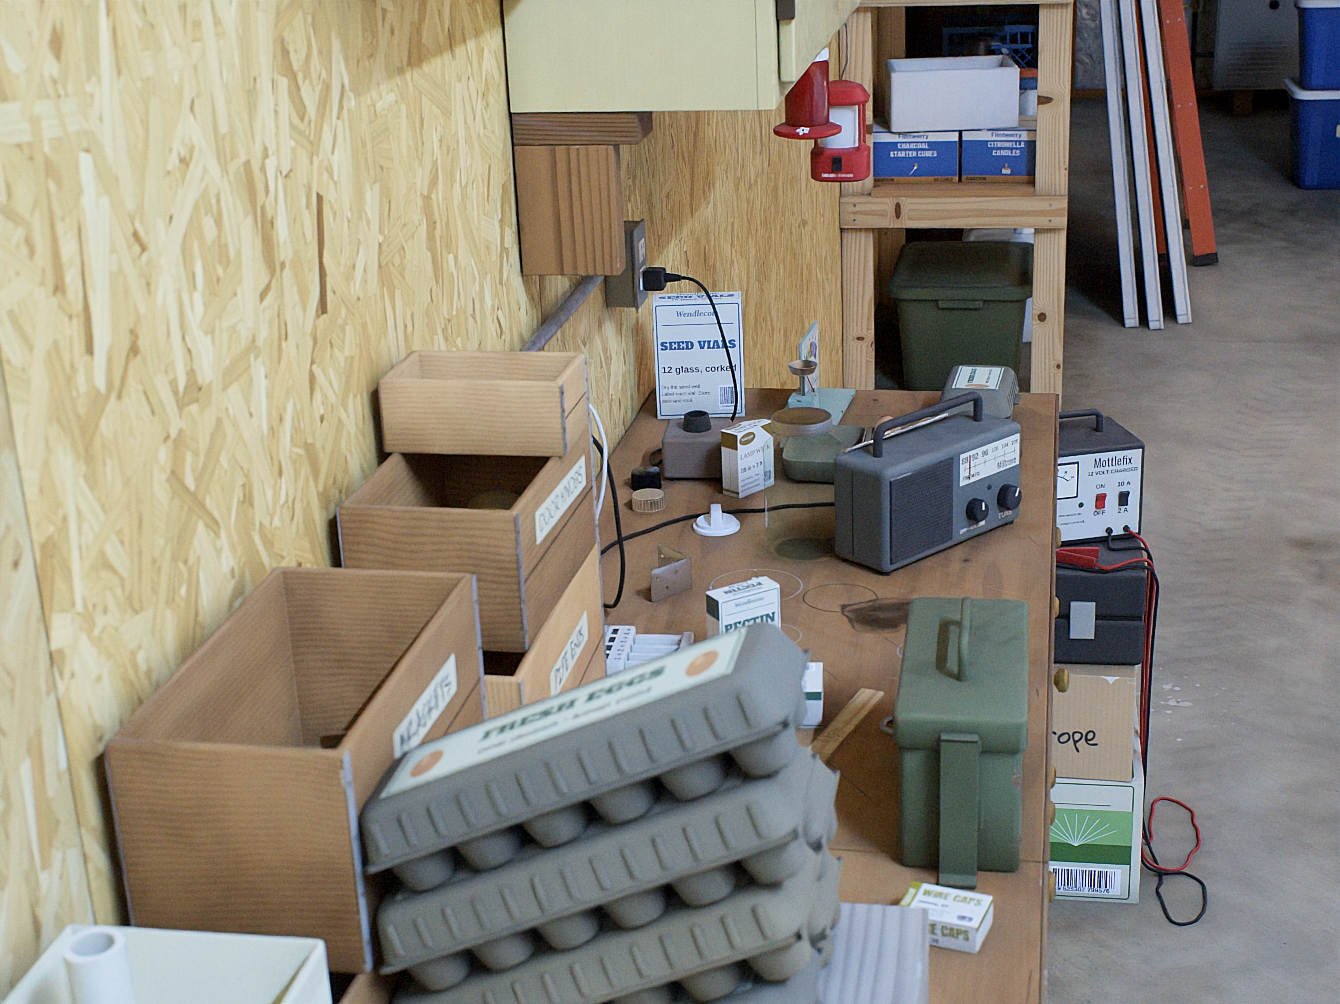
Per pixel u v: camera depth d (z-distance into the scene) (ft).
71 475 4.142
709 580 7.691
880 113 21.871
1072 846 10.747
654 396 9.939
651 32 7.102
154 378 4.511
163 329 4.549
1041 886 5.541
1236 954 10.318
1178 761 12.285
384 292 6.034
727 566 7.816
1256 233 25.130
